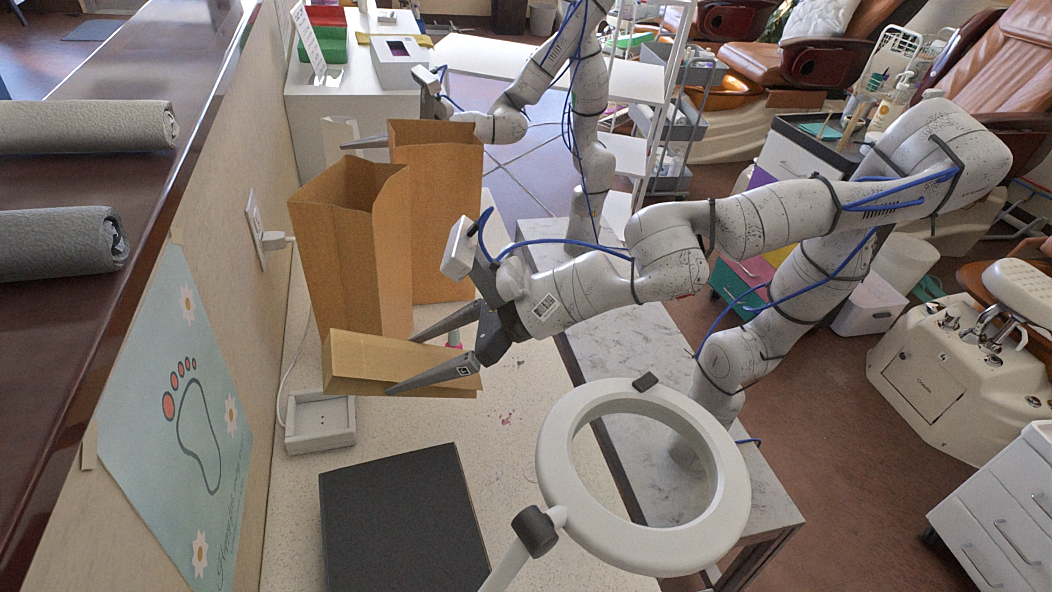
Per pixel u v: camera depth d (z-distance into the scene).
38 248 0.323
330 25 1.645
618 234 2.454
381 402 0.880
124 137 0.463
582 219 1.483
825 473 1.684
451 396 0.712
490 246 1.255
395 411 0.869
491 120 1.132
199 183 0.592
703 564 0.371
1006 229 3.101
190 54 0.695
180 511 0.448
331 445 0.796
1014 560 1.269
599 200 1.451
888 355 1.951
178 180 0.473
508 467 0.809
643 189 2.242
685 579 1.390
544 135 3.508
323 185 0.775
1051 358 1.645
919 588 1.431
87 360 0.304
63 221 0.331
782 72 3.095
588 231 1.508
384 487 0.657
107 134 0.458
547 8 5.441
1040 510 1.212
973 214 2.608
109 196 0.428
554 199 2.865
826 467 1.702
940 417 1.772
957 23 3.327
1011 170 2.320
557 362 0.987
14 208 0.403
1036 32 2.310
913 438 1.828
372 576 0.577
